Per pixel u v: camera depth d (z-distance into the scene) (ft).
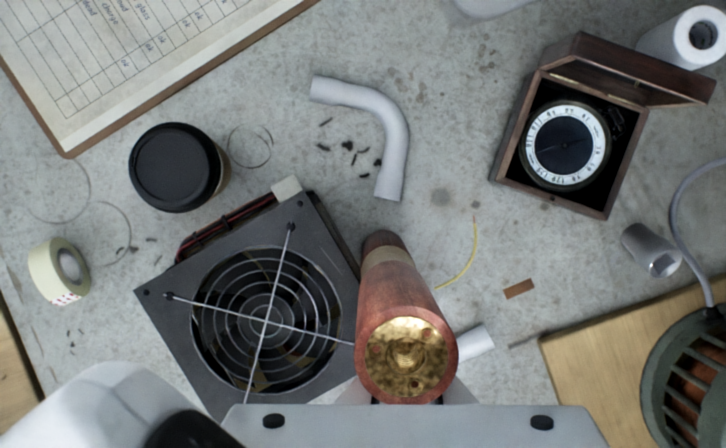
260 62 1.865
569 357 1.875
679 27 1.615
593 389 1.883
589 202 1.874
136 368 0.288
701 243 1.907
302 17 1.854
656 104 1.678
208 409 1.659
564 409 0.603
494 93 1.872
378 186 1.825
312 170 1.890
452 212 1.900
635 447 1.897
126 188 1.894
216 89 1.871
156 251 1.909
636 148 1.885
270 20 1.842
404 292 0.866
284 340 1.643
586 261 1.912
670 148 1.885
